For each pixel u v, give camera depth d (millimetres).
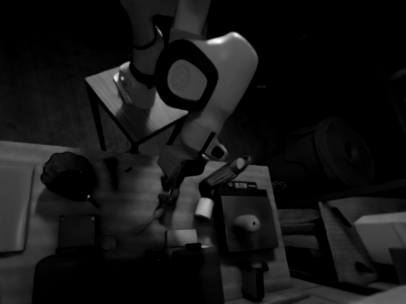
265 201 683
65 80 1527
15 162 483
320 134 1084
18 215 445
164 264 491
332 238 714
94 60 1666
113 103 645
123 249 521
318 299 606
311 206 2190
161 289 473
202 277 433
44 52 1524
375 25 3181
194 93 248
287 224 960
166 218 587
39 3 1617
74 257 337
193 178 658
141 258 532
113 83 665
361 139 1236
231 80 241
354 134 1222
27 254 445
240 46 218
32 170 484
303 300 604
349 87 1822
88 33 1714
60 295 310
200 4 254
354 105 1784
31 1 1595
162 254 495
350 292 650
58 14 1655
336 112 1934
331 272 930
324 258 1264
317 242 815
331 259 1266
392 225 666
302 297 608
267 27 2848
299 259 1185
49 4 1648
